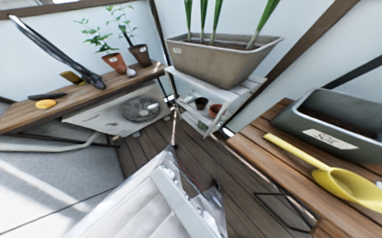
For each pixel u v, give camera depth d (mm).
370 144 138
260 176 722
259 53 205
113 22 512
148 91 699
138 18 553
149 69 598
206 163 825
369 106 179
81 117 569
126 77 559
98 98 502
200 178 760
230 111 647
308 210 549
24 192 363
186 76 404
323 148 194
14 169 383
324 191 161
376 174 170
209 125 566
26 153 444
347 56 205
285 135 230
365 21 171
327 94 207
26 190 370
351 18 178
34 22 395
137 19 553
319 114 231
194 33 374
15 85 494
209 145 925
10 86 488
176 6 428
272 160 200
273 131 240
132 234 147
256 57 213
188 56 318
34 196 375
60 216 392
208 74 311
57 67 526
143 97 710
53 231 353
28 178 395
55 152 543
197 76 365
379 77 195
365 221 137
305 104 245
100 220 162
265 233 550
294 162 193
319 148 201
